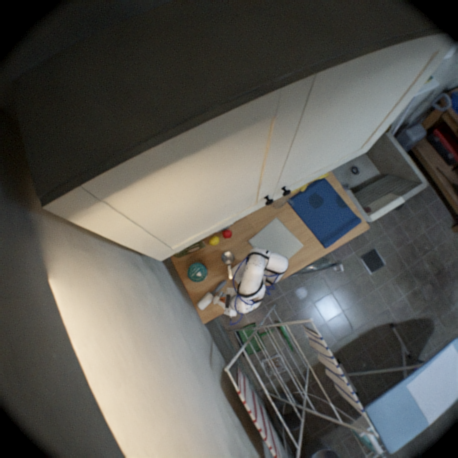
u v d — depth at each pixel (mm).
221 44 430
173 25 446
